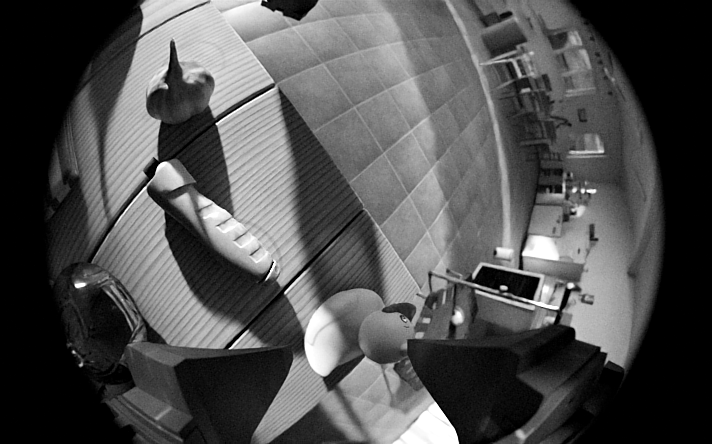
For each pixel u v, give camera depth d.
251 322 0.165
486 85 2.257
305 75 0.963
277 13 0.786
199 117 0.123
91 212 0.073
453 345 0.059
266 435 0.164
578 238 2.874
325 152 0.186
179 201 0.104
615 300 1.438
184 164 0.122
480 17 2.627
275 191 0.166
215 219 0.119
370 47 1.165
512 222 2.891
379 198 1.298
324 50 0.995
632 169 1.391
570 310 2.167
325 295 0.199
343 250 0.206
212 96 0.125
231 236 0.125
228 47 0.121
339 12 0.996
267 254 0.146
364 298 0.182
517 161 3.014
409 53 1.372
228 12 0.626
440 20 1.658
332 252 0.200
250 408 0.051
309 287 0.189
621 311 1.212
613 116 1.686
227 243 0.123
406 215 1.437
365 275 0.223
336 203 0.197
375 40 1.181
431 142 1.541
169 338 0.116
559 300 2.477
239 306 0.154
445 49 1.677
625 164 1.794
